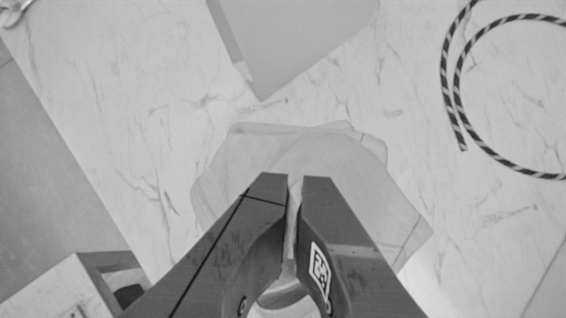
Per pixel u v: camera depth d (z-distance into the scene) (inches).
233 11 11.12
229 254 4.18
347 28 17.15
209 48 18.55
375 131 17.48
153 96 18.27
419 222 15.90
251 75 15.07
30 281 48.21
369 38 18.26
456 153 17.13
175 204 17.33
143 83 18.40
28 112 52.12
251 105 17.96
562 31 17.87
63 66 18.75
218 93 18.14
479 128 17.28
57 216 49.48
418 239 15.84
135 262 38.04
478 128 17.28
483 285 16.13
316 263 4.65
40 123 51.77
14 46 19.06
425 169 17.08
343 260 4.21
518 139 17.11
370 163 13.37
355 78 17.95
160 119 18.05
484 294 16.07
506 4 18.23
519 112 17.32
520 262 16.22
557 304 14.35
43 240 49.03
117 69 18.59
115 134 18.03
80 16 19.17
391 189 15.63
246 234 4.43
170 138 17.87
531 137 17.10
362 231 4.58
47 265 48.46
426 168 17.08
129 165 17.74
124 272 42.57
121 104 18.27
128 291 38.68
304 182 5.25
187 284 3.84
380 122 17.54
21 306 29.37
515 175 16.85
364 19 17.53
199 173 17.52
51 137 51.36
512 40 17.91
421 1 18.46
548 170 16.82
